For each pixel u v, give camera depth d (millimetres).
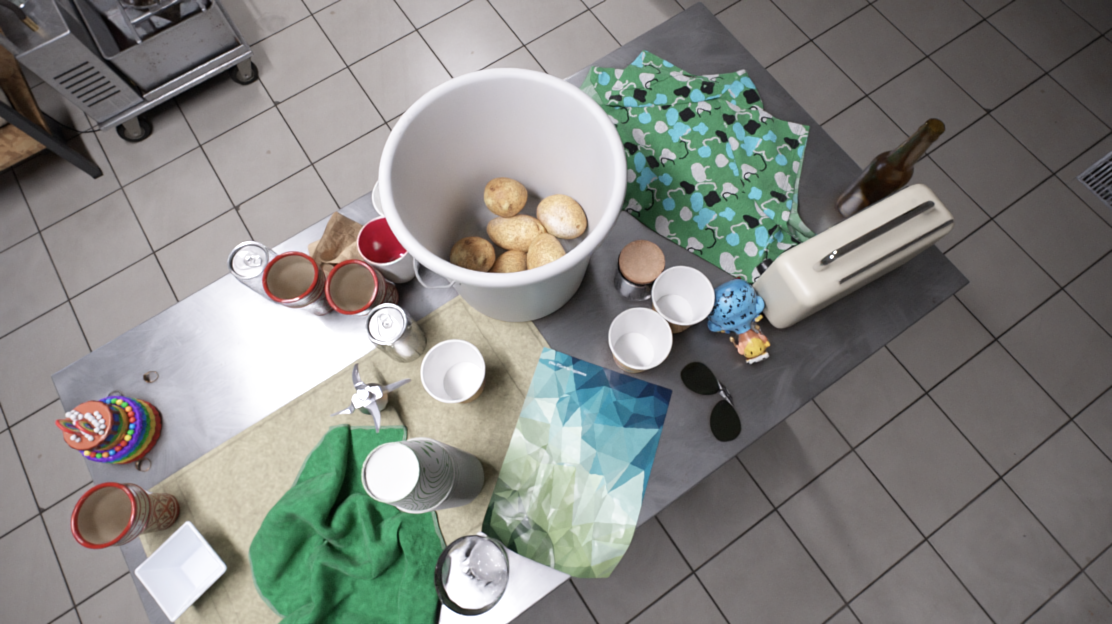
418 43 2206
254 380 903
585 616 1601
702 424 871
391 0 2271
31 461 1757
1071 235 1918
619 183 684
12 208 2021
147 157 2074
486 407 882
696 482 846
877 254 783
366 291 917
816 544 1646
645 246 862
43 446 1770
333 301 828
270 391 898
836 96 2099
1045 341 1812
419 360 906
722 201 980
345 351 915
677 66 1068
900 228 794
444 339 915
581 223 868
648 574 1630
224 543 829
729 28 2200
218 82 2168
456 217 933
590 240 661
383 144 2073
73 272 1943
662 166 1002
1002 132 2041
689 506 1683
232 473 859
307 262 863
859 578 1617
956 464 1705
